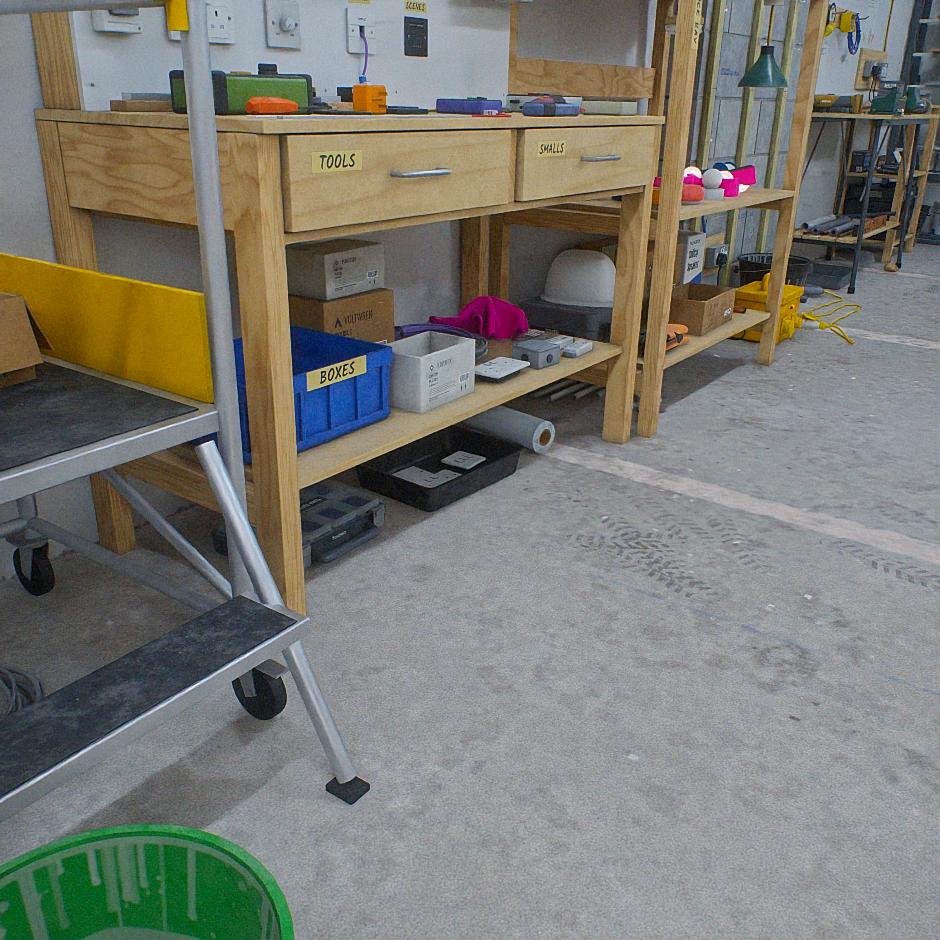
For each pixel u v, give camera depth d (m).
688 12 2.193
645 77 3.209
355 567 1.860
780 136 4.079
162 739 1.357
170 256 1.894
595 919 1.077
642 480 2.317
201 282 1.973
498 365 2.150
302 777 1.289
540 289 3.103
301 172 1.350
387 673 1.524
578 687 1.499
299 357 1.971
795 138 3.048
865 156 5.509
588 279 2.763
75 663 1.530
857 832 1.215
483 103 1.877
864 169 5.562
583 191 2.017
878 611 1.745
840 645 1.633
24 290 1.428
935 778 1.316
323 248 1.990
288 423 1.474
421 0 2.107
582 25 2.916
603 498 2.208
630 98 3.279
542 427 2.443
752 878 1.139
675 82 2.262
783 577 1.861
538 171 1.854
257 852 1.160
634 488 2.268
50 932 0.823
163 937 0.859
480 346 2.309
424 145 1.555
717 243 3.809
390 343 1.958
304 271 1.973
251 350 1.430
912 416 2.841
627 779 1.300
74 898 0.829
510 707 1.447
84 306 1.346
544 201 1.932
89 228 1.653
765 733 1.401
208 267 1.145
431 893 1.107
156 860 0.840
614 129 2.060
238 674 1.108
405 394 1.907
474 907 1.089
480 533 2.017
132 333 1.297
